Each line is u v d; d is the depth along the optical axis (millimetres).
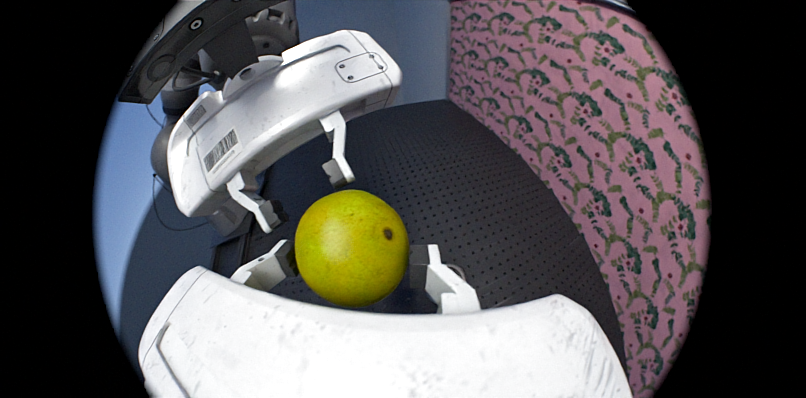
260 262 71
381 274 73
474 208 431
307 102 79
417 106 830
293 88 75
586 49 109
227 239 410
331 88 82
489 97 560
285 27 59
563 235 351
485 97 583
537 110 373
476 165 523
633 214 153
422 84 1434
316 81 79
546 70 261
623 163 159
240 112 65
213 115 58
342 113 112
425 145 602
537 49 240
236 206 422
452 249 377
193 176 57
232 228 419
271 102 72
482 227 398
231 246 435
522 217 400
